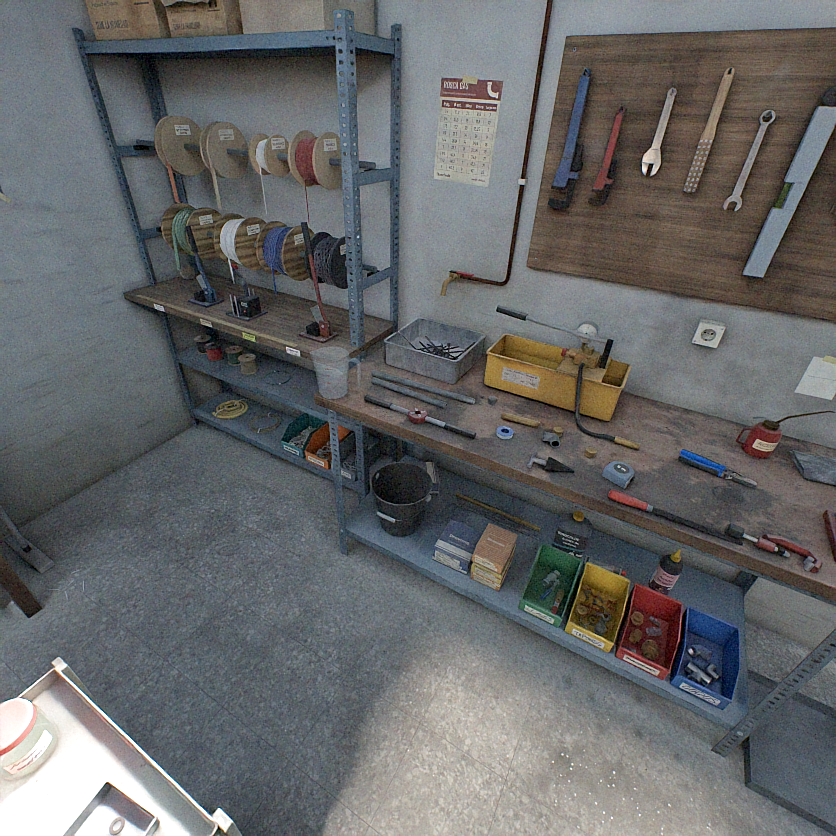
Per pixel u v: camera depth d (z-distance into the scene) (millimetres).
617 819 1306
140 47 1606
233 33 1457
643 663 1456
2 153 1670
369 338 1842
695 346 1438
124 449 2457
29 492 2107
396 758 1413
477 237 1625
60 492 2230
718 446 1373
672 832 1286
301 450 2369
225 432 2766
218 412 2701
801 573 999
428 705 1540
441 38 1383
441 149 1540
